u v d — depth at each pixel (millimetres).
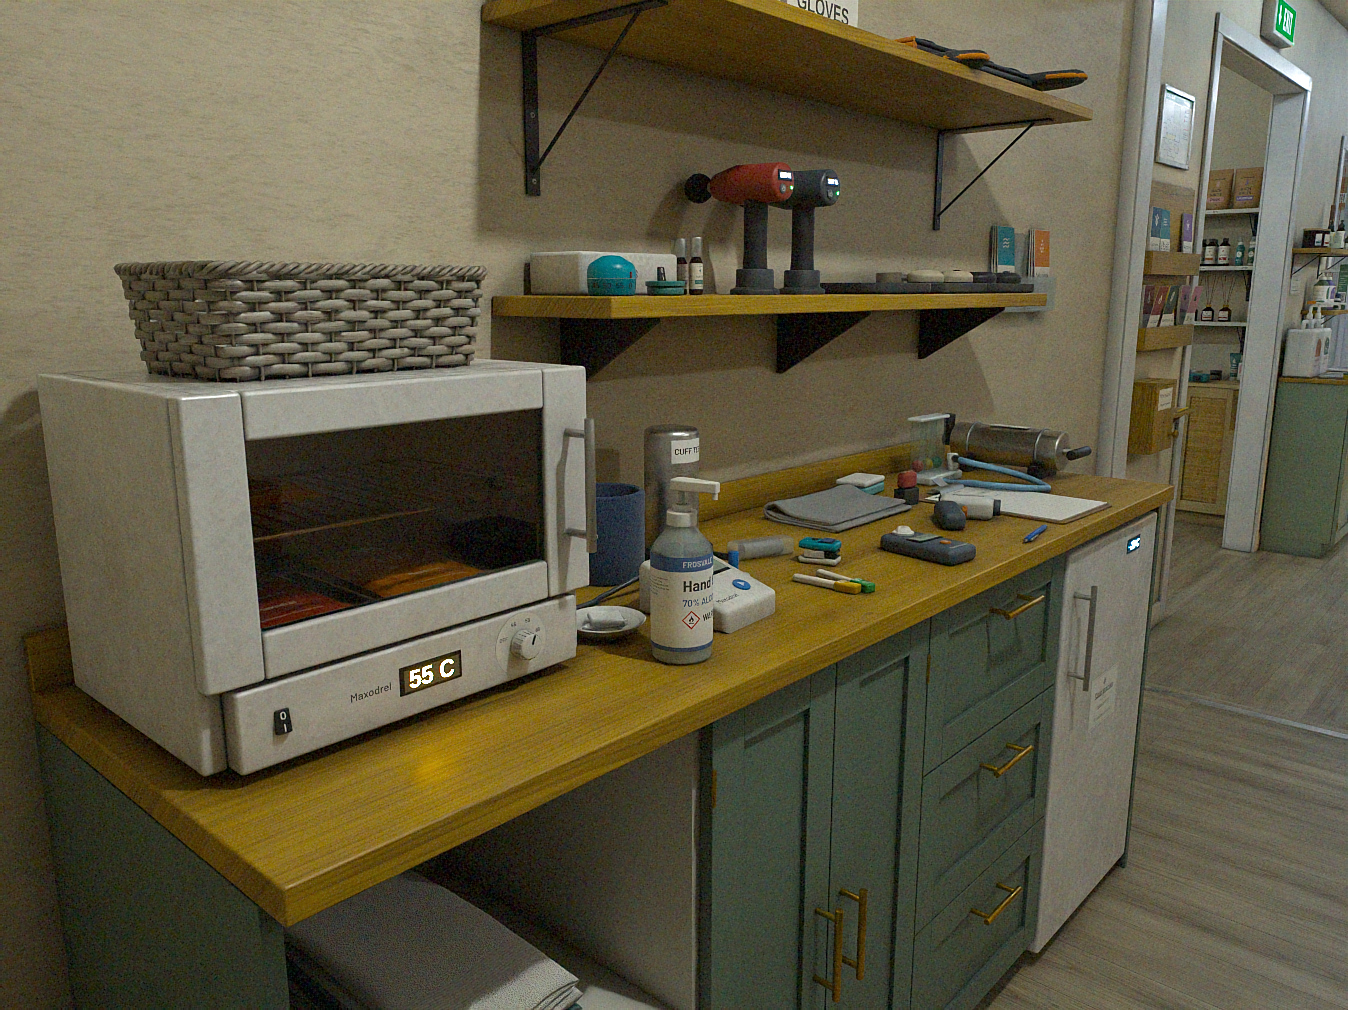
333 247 1247
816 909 1311
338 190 1242
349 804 825
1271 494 5128
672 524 1115
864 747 1368
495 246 1427
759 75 1698
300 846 763
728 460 1883
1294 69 4466
